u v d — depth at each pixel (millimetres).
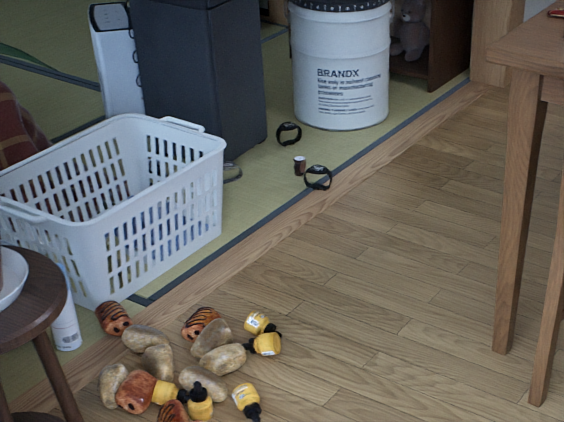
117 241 2462
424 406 2003
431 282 2382
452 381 2070
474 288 2363
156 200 2253
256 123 2927
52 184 2543
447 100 3293
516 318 2262
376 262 2453
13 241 2265
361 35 2913
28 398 2005
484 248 2515
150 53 2721
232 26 2675
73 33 3788
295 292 2339
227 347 2064
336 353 2145
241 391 1955
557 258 1816
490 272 2422
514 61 1700
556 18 1847
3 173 2271
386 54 3038
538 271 2429
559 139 3058
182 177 2303
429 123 3139
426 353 2149
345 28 2885
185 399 1979
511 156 1857
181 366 2101
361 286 2364
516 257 1981
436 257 2477
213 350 2051
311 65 2978
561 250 1803
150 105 2828
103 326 2145
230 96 2763
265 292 2337
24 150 2499
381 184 2796
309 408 1993
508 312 2071
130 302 2296
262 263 2443
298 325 2229
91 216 2611
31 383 2048
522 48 1713
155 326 2215
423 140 3039
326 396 2025
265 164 2891
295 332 2207
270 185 2783
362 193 2751
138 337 2088
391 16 3014
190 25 2602
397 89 3371
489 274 2415
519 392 2044
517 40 1745
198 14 2570
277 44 3717
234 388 2042
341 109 3039
